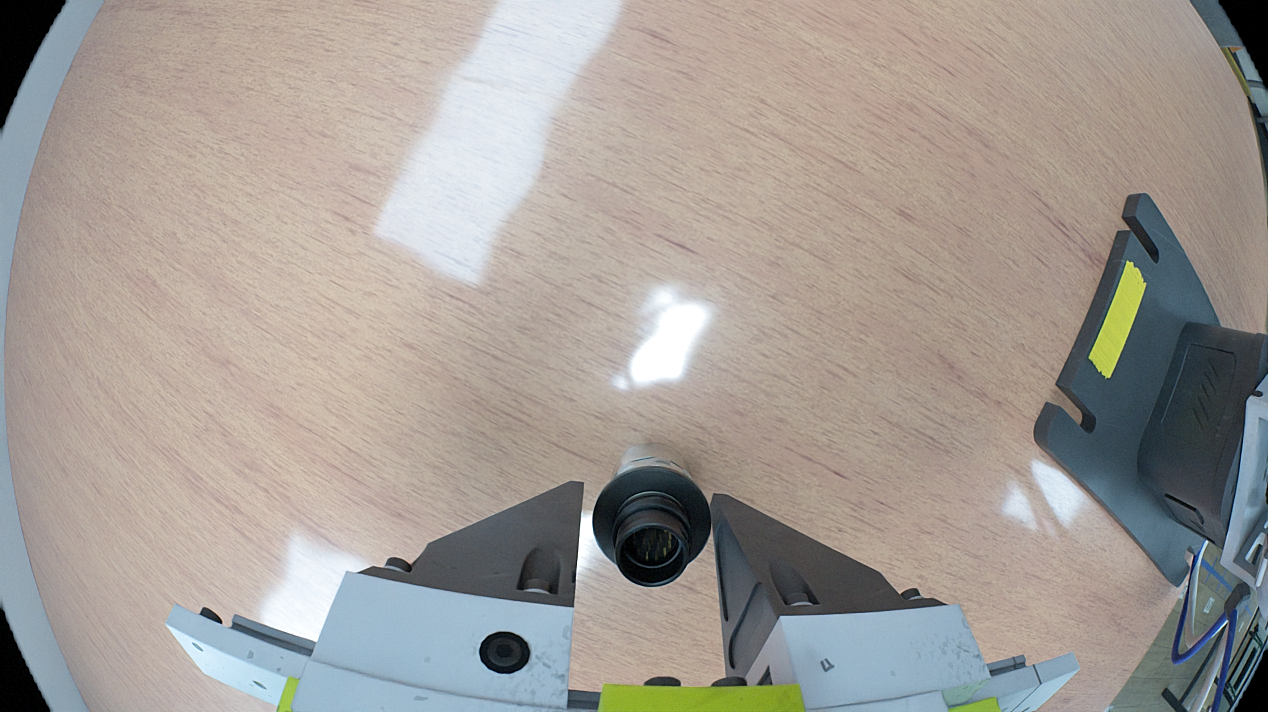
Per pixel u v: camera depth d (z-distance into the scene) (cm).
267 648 7.4
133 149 16.4
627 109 16.4
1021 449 17.9
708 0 15.8
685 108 16.4
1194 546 17.7
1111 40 14.9
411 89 16.3
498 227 17.0
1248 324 16.7
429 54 16.1
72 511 19.7
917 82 16.0
